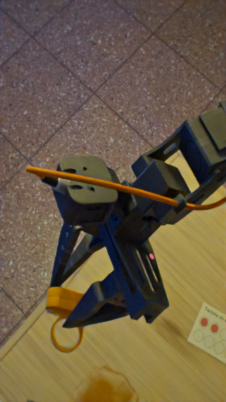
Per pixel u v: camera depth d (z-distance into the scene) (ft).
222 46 7.773
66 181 1.855
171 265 3.178
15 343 3.003
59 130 7.232
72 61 7.627
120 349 3.002
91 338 3.021
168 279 3.148
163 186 1.980
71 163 1.916
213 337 3.031
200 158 1.987
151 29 7.852
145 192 1.853
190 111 7.372
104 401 2.898
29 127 7.241
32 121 7.274
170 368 2.969
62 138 7.190
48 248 6.653
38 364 2.964
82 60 7.635
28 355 2.980
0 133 7.203
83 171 1.915
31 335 3.019
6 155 7.089
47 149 7.129
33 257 6.609
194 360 2.986
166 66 7.625
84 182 1.777
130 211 2.015
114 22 7.885
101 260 3.182
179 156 3.429
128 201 2.028
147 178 2.014
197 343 3.018
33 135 7.199
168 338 3.028
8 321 6.326
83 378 2.942
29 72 7.552
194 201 2.040
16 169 7.020
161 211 1.993
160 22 7.902
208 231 3.256
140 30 7.842
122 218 2.019
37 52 7.674
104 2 8.018
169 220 2.030
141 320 3.062
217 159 1.964
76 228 2.212
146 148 7.159
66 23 7.866
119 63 7.628
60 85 7.482
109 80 7.523
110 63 7.625
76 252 2.336
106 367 2.962
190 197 1.989
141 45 7.746
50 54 7.665
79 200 1.842
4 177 6.977
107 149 7.144
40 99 7.397
